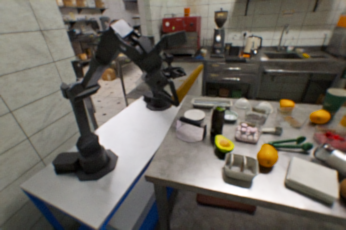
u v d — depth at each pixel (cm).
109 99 340.2
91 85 52.7
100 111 297.5
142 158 86.5
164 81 34.7
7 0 70.0
